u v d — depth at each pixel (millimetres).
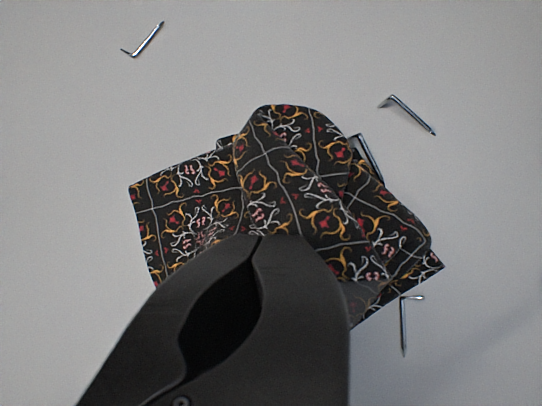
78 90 273
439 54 225
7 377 250
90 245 251
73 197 260
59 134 270
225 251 138
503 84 214
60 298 250
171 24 265
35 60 287
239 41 252
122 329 238
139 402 78
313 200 178
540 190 202
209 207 235
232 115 245
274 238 148
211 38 257
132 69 266
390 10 235
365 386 205
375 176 215
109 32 276
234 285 127
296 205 180
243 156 203
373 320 210
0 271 264
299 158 194
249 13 254
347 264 174
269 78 244
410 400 199
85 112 268
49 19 291
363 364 207
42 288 254
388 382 203
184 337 100
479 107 215
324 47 240
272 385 79
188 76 256
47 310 251
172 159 249
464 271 204
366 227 188
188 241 234
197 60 256
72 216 258
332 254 173
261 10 253
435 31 227
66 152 267
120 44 272
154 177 239
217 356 125
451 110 218
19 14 299
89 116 267
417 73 226
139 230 244
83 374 239
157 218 242
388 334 207
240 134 211
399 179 219
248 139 203
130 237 246
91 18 282
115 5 279
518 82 213
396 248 184
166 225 240
